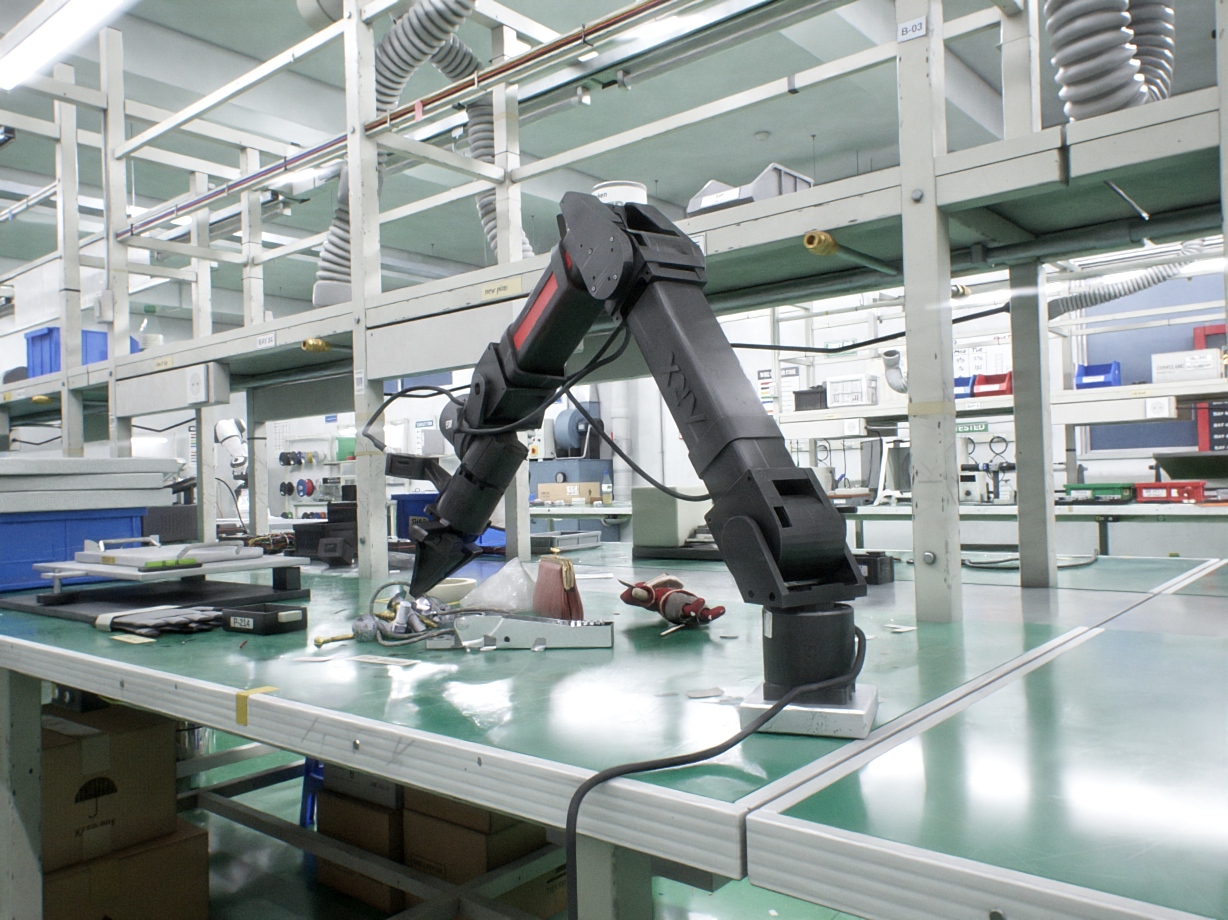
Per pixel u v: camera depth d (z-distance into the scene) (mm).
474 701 723
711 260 1262
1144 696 683
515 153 2027
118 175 2420
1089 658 821
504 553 2134
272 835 2275
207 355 2096
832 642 609
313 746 707
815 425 5112
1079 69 1077
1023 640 914
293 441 13469
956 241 1353
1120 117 926
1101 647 869
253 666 896
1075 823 444
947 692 711
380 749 654
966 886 395
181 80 5142
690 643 947
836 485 4909
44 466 1699
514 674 820
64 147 2606
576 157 1894
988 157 1006
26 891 1277
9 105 6055
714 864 476
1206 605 1116
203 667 899
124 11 4913
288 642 1029
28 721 1284
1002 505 4194
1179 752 549
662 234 783
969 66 5865
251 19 5021
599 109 6348
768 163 7547
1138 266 4127
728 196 1251
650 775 531
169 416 13348
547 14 5046
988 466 4289
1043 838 427
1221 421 6193
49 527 1728
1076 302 4373
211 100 2093
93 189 7638
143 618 1134
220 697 796
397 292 1658
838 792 494
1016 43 1341
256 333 1961
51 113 6193
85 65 4850
